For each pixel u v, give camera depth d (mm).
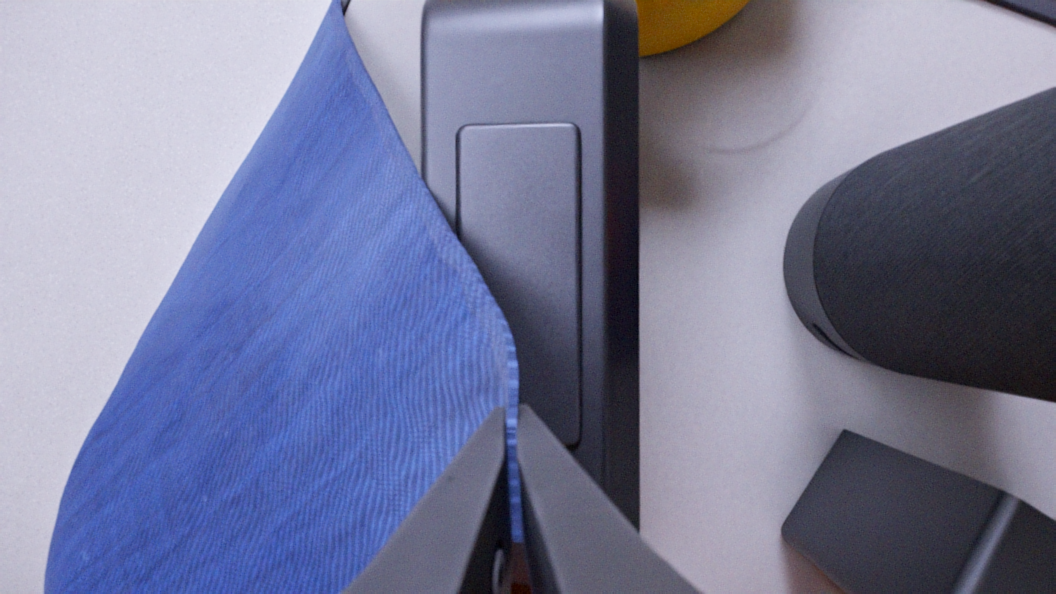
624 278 135
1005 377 133
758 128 212
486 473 82
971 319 128
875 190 162
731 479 213
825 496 198
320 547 139
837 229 174
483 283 111
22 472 1067
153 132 1071
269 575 145
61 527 186
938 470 163
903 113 214
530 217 132
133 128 1070
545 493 76
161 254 1075
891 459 181
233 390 166
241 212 198
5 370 1064
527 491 78
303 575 141
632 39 136
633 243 136
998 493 144
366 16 204
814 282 187
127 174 1070
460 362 110
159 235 1074
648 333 211
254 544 149
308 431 144
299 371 149
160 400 186
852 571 169
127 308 1073
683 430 212
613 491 134
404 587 63
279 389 153
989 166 123
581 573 63
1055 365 115
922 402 216
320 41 196
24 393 1066
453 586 62
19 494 1067
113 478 183
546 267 132
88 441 199
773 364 213
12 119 1059
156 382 191
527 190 132
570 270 131
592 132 133
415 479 124
